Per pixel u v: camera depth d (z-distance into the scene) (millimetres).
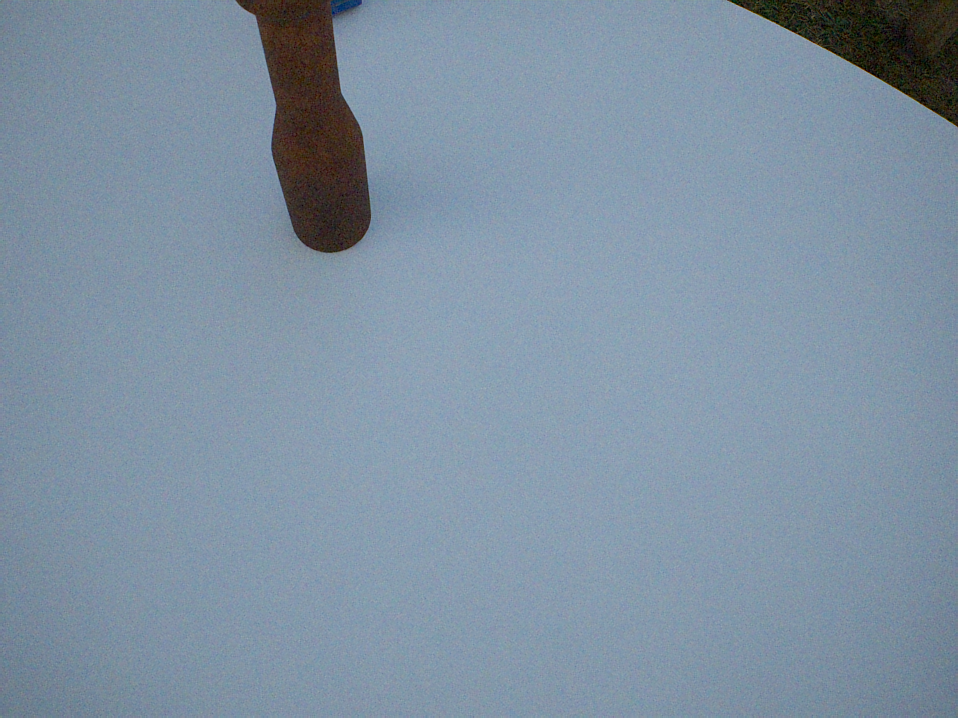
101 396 252
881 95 332
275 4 150
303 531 244
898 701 238
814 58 334
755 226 297
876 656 244
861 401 276
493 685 233
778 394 274
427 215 285
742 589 249
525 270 281
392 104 300
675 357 275
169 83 297
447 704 230
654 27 328
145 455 247
